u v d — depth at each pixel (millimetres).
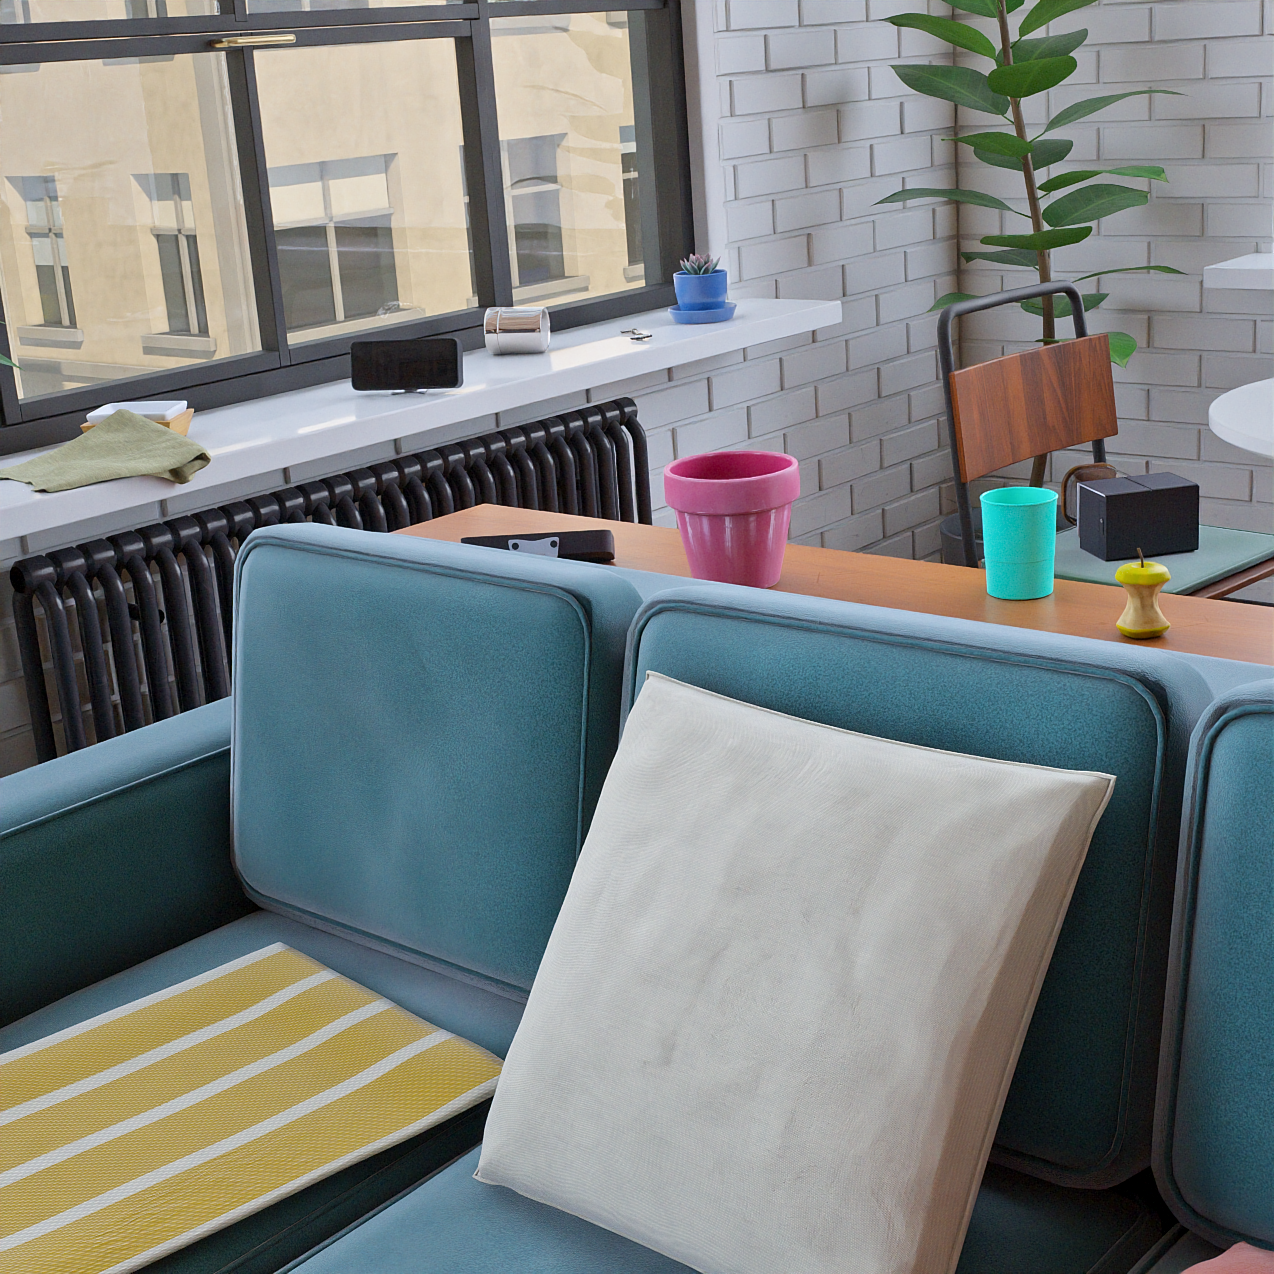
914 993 1293
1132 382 4070
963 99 3678
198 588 2659
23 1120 1638
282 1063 1702
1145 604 1796
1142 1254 1441
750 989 1351
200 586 2656
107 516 2692
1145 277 4001
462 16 3184
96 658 2540
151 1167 1554
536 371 3023
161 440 2526
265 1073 1687
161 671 2620
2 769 2621
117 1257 1440
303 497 2807
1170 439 4050
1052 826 1311
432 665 1778
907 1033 1288
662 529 2330
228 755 2073
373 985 1854
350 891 1901
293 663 1915
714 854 1406
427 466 2977
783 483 2003
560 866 1727
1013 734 1433
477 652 1742
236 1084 1672
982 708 1451
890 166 4011
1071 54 3969
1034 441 3174
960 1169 1284
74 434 2727
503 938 1754
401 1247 1459
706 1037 1356
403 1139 1579
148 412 2599
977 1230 1428
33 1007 1910
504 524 2410
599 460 3254
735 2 3566
